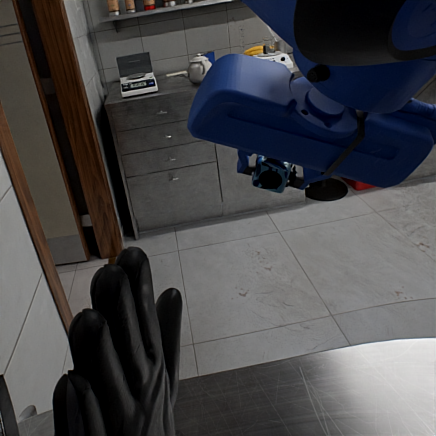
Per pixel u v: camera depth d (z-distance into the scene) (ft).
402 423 1.174
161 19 7.529
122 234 6.943
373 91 0.687
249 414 1.202
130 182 6.586
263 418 1.188
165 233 7.075
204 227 7.062
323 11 0.371
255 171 1.137
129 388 0.726
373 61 0.431
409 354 1.328
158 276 5.969
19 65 5.368
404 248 5.660
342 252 5.817
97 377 0.624
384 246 5.777
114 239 6.498
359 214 6.686
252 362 4.281
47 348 2.619
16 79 5.438
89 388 0.578
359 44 0.397
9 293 2.221
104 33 7.512
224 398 1.256
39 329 2.547
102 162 6.130
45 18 5.176
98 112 6.756
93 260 6.631
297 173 1.143
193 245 6.592
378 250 5.715
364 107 0.720
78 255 6.546
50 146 5.818
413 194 6.986
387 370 1.284
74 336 0.598
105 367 0.624
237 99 0.843
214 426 1.186
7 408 1.004
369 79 0.671
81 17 6.784
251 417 1.194
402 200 6.863
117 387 0.660
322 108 0.882
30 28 5.904
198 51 7.818
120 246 6.563
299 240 6.274
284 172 1.098
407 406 1.206
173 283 5.764
